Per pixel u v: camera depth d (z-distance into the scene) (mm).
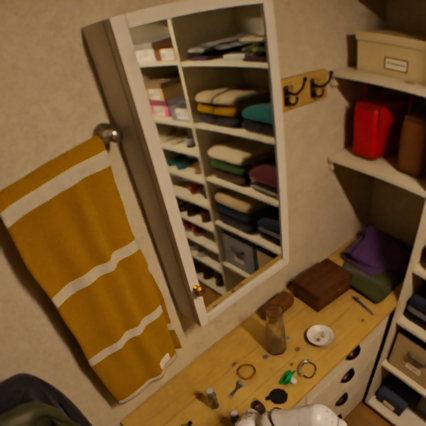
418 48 654
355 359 1535
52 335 912
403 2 700
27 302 799
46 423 694
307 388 1283
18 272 735
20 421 631
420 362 1576
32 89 487
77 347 998
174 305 1164
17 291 762
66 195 618
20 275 743
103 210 704
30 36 405
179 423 1298
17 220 585
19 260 718
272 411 959
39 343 897
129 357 1042
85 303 829
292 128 965
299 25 690
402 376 1724
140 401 1357
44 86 497
